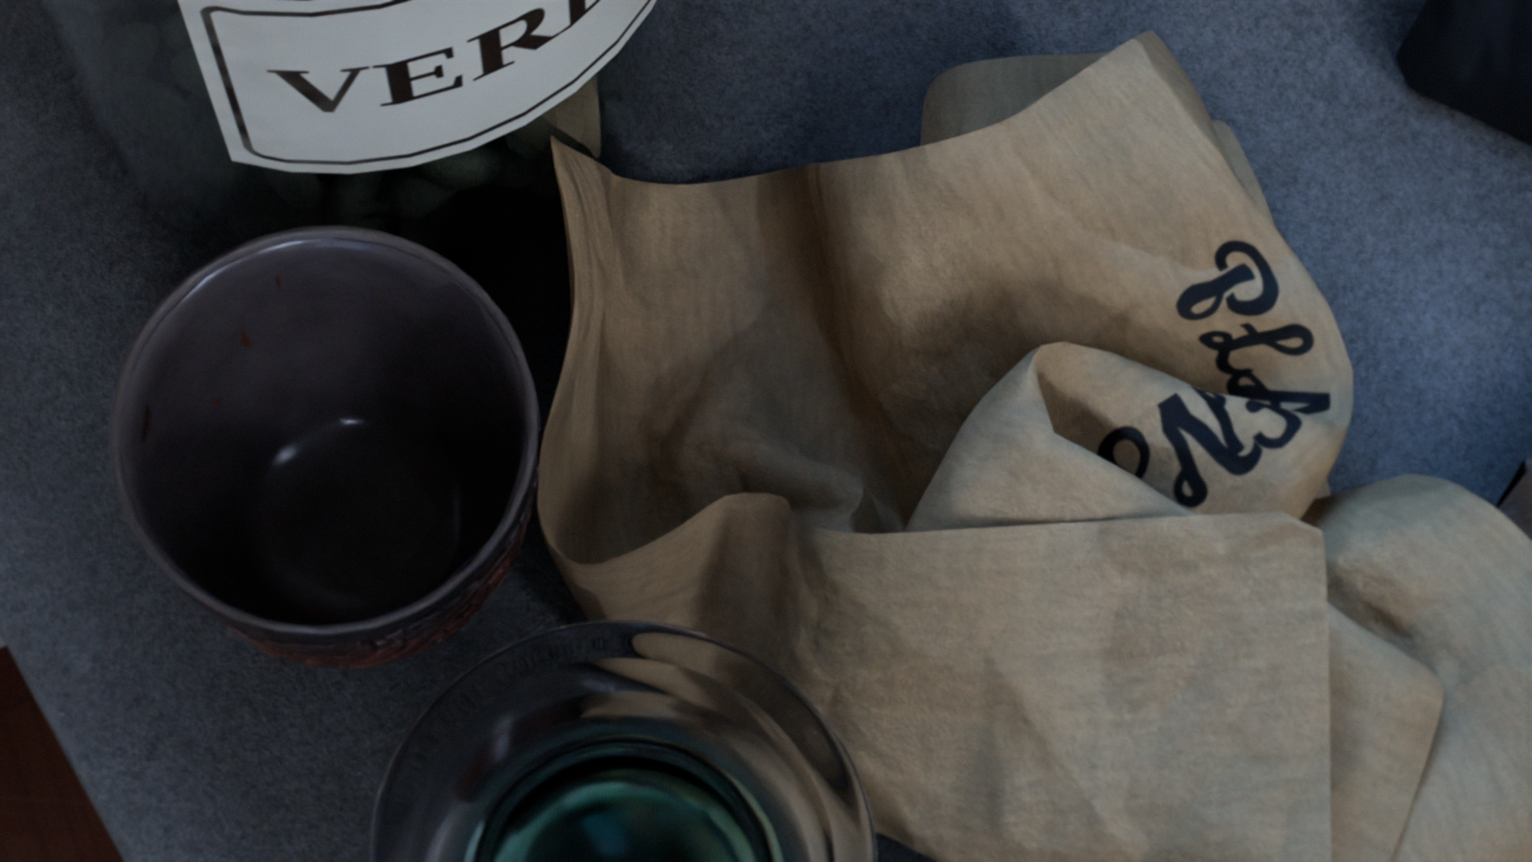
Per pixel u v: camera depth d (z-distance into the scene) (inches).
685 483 20.70
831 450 21.04
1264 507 18.82
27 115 22.23
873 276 20.14
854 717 18.44
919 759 18.33
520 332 21.49
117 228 21.79
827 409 21.18
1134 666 17.82
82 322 21.41
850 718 18.45
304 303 19.64
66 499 20.73
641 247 21.61
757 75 22.59
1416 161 22.39
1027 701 18.07
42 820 52.12
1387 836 17.93
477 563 17.83
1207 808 17.47
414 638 18.27
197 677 20.12
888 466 20.60
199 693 20.06
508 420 19.35
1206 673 17.67
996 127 19.29
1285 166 22.34
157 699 20.03
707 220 21.86
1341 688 18.05
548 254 21.81
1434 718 18.12
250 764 19.83
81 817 52.19
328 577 20.10
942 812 18.25
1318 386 19.75
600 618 19.52
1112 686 17.86
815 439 21.06
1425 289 21.86
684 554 19.26
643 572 19.05
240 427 20.18
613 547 20.46
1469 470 21.15
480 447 20.15
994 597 18.05
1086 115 19.75
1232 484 18.81
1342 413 19.42
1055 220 19.43
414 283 19.18
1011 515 18.09
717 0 22.90
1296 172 22.31
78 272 21.60
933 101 21.55
